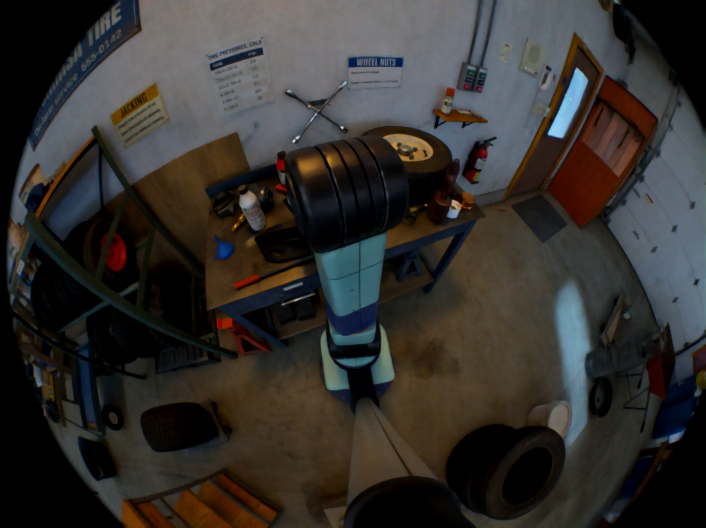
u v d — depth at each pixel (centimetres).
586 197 193.9
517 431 72.3
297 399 118.7
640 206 151.3
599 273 179.0
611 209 211.9
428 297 160.9
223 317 143.5
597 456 63.4
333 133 96.6
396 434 15.3
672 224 88.3
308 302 125.7
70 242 27.7
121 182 51.2
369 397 56.4
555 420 85.4
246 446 95.7
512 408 113.6
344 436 107.7
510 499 51.3
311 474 90.9
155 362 112.3
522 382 123.6
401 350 139.7
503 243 192.5
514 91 101.6
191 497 37.9
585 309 153.9
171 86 42.0
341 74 72.2
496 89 98.4
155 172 64.0
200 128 63.7
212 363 123.4
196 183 81.6
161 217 82.4
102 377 84.4
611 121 109.5
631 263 190.3
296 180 15.1
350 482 7.9
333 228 17.1
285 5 37.6
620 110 88.5
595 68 75.5
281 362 131.0
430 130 115.3
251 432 102.1
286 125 83.1
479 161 138.7
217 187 86.1
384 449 10.5
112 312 65.5
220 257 71.0
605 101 98.9
